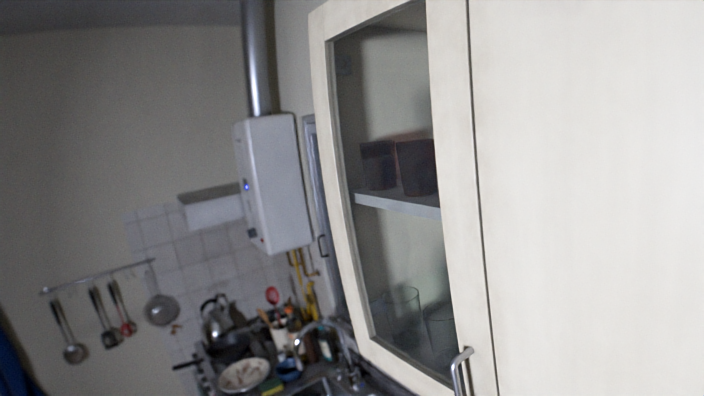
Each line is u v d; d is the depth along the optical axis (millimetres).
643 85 255
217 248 1734
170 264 1519
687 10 223
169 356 1500
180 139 1521
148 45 1307
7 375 748
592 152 291
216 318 1603
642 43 247
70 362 1038
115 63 1191
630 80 259
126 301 1326
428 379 532
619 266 299
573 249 322
